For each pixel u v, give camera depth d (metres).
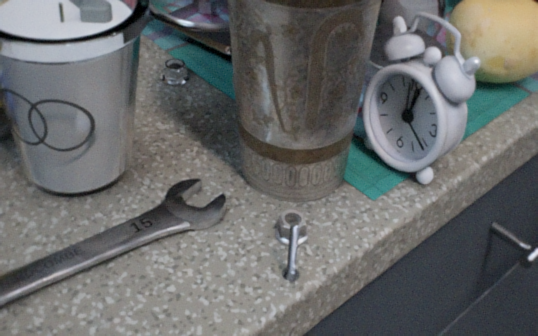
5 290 0.340
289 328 0.364
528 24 0.485
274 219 0.399
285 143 0.385
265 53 0.356
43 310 0.341
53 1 0.392
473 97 0.507
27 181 0.411
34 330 0.332
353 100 0.385
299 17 0.338
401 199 0.419
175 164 0.431
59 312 0.341
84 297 0.349
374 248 0.394
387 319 0.519
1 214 0.389
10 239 0.375
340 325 0.467
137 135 0.450
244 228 0.392
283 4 0.336
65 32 0.367
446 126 0.403
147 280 0.359
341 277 0.381
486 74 0.498
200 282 0.360
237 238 0.386
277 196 0.410
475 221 0.560
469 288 0.619
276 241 0.386
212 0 0.597
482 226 0.576
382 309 0.505
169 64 0.502
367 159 0.445
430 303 0.567
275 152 0.391
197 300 0.351
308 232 0.391
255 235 0.389
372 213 0.408
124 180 0.417
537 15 0.489
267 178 0.405
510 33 0.483
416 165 0.420
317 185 0.407
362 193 0.421
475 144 0.466
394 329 0.537
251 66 0.367
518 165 0.498
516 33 0.484
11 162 0.422
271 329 0.351
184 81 0.498
